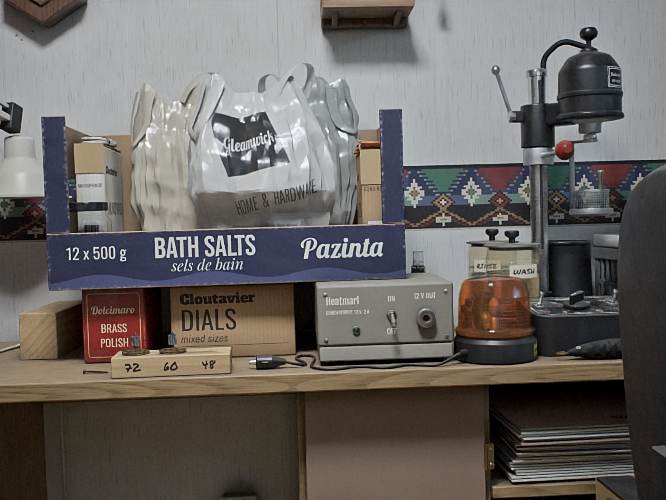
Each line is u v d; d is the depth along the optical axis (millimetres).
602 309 1259
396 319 1203
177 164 1429
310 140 1293
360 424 1220
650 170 1629
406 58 1596
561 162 1620
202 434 1608
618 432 1244
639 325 693
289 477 1620
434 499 1230
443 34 1598
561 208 1624
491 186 1615
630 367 733
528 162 1435
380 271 1270
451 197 1612
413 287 1202
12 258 1576
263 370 1188
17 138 1434
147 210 1421
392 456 1224
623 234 716
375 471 1224
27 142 1443
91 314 1281
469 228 1616
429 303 1204
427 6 1594
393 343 1206
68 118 1570
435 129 1605
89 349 1283
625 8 1613
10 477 1366
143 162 1432
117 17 1566
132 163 1451
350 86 1593
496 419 1374
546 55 1454
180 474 1609
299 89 1344
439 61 1600
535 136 1421
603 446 1254
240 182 1257
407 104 1600
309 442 1217
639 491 737
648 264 647
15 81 1562
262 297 1302
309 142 1290
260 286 1300
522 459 1253
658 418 668
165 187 1416
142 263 1248
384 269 1270
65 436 1595
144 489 1607
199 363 1164
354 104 1595
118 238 1244
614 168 1625
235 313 1299
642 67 1620
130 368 1156
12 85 1562
